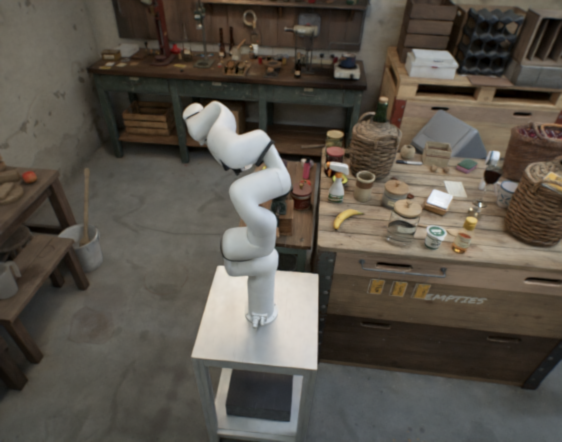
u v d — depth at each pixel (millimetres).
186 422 1811
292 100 3089
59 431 1769
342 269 1584
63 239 2185
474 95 2726
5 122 2609
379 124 1744
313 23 3185
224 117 1143
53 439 1743
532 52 2526
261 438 1636
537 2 2980
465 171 1945
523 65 2517
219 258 2648
